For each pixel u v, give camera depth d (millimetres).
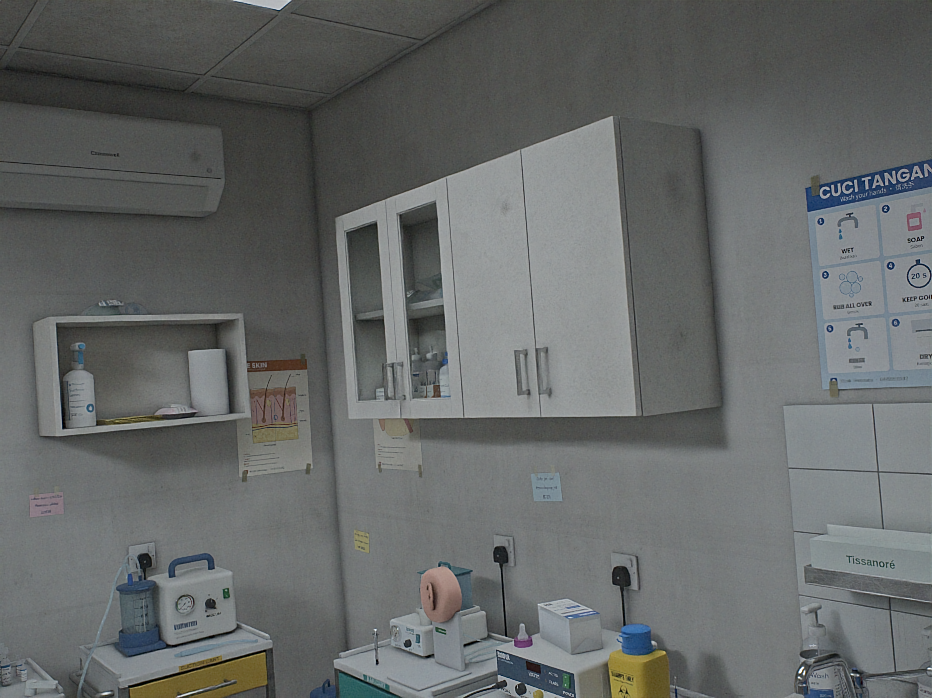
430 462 2988
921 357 1695
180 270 3181
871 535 1695
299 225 3480
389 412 2637
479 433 2773
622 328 1903
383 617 3263
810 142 1859
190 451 3159
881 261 1749
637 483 2272
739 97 1989
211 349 3055
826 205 1834
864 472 1786
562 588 2507
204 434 3194
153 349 3092
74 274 2962
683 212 2020
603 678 1991
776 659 1974
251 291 3340
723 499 2067
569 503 2471
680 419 2156
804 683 1532
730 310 2031
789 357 1918
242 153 3355
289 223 3455
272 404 3361
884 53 1730
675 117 2130
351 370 2799
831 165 1825
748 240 1986
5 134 2679
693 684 2158
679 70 2115
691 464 2136
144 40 2728
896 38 1710
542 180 2079
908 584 1588
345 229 2793
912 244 1700
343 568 3480
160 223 3148
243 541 3256
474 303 2298
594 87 2332
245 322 3318
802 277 1886
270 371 3365
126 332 3040
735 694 2064
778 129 1916
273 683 2763
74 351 2795
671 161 2006
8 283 2839
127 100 3107
